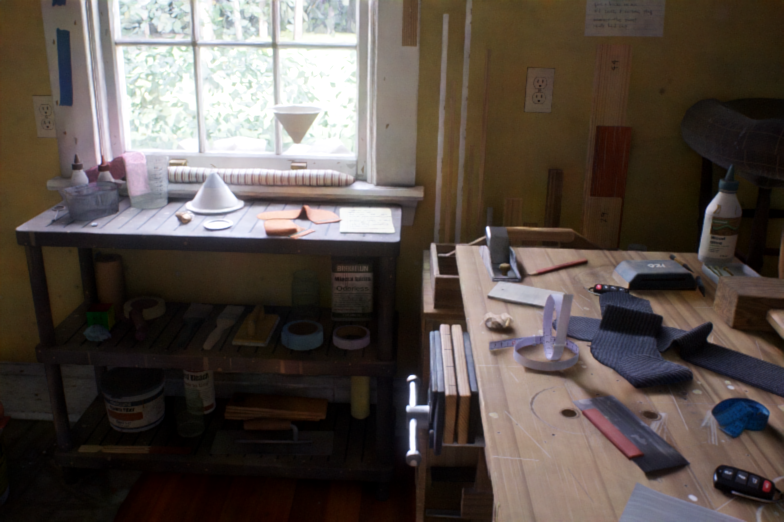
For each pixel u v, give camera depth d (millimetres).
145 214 1811
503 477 746
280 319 1985
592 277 1297
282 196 1965
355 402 2077
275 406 2079
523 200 1978
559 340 949
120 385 1979
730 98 1864
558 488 730
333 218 1799
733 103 1772
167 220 1767
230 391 2192
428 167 1955
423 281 1700
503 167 1948
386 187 1946
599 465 768
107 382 1992
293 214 1827
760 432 831
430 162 1950
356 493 1948
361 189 1924
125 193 1976
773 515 692
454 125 1854
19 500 1866
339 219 1785
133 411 1969
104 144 1965
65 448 1896
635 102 1877
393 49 1831
